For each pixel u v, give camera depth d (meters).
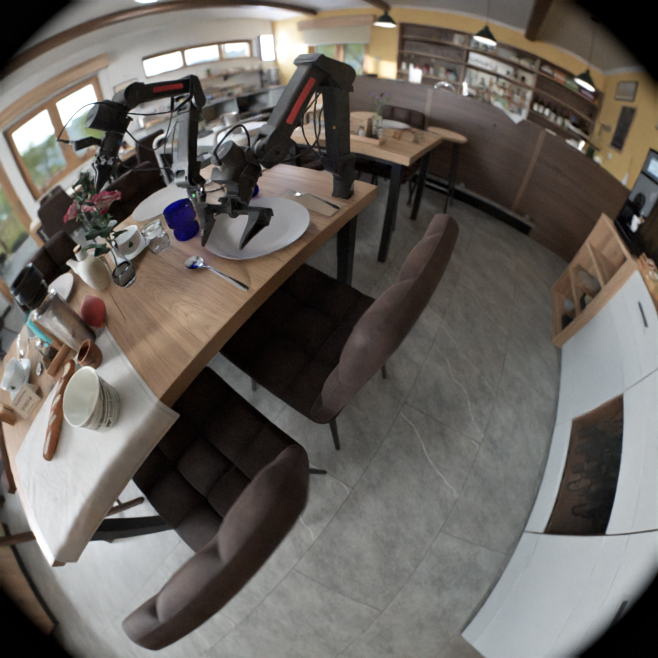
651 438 0.252
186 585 0.124
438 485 0.883
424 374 1.176
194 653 0.334
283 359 0.717
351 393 0.407
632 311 0.548
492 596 0.480
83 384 0.326
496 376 1.146
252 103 3.543
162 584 0.570
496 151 1.521
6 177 0.842
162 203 0.741
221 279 0.508
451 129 1.625
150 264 0.555
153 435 0.361
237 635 0.464
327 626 0.528
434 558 0.693
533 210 1.673
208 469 0.549
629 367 0.500
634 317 0.528
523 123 1.150
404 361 1.217
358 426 1.052
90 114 0.228
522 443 0.932
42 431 0.292
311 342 0.756
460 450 0.960
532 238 1.873
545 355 1.193
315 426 1.056
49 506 0.203
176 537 0.734
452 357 1.220
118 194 0.372
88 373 0.325
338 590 0.642
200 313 0.460
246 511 0.178
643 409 0.345
